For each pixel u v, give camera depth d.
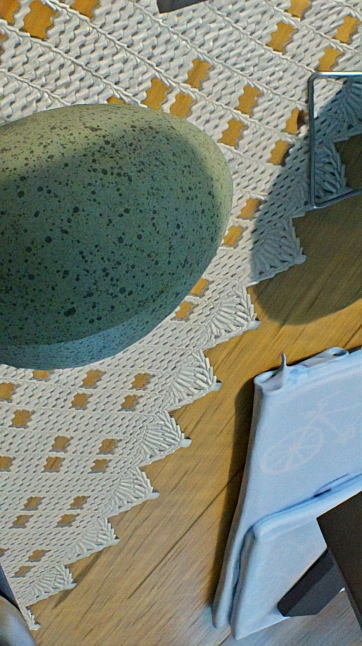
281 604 0.479
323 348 0.370
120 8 0.228
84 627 0.441
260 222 0.302
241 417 0.377
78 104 0.222
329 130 0.288
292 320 0.349
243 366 0.354
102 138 0.207
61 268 0.199
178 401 0.350
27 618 0.405
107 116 0.213
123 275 0.205
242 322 0.332
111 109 0.218
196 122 0.262
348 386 0.373
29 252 0.198
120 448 0.350
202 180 0.217
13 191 0.199
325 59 0.270
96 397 0.324
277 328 0.348
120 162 0.205
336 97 0.279
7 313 0.203
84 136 0.206
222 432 0.378
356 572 0.145
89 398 0.323
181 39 0.241
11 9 0.216
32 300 0.201
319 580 0.466
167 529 0.411
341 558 0.149
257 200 0.298
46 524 0.362
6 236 0.198
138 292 0.209
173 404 0.346
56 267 0.199
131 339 0.221
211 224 0.221
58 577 0.392
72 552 0.383
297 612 0.481
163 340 0.319
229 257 0.309
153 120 0.218
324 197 0.307
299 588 0.473
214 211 0.221
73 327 0.206
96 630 0.449
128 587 0.432
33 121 0.212
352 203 0.320
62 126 0.208
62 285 0.200
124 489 0.370
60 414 0.324
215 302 0.318
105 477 0.358
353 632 0.626
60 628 0.431
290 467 0.399
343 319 0.363
